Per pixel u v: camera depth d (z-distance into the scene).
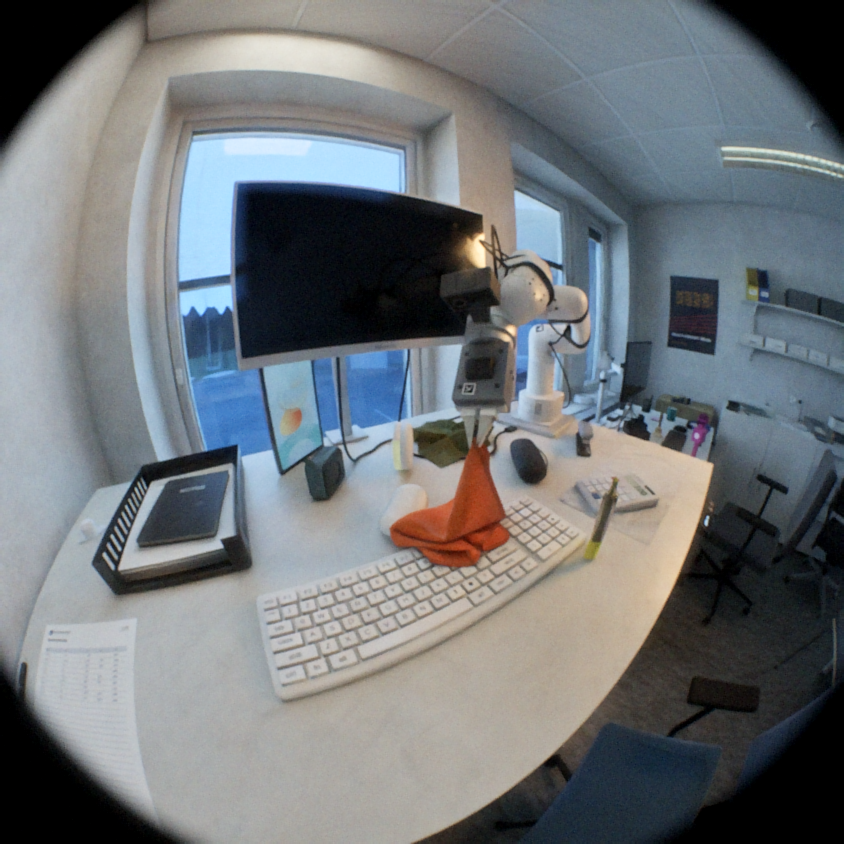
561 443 0.705
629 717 0.542
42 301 0.238
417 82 0.731
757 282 1.143
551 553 0.335
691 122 0.603
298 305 0.435
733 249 1.331
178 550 0.297
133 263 0.515
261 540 0.384
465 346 0.403
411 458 0.597
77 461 0.390
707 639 0.714
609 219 1.956
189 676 0.152
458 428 0.760
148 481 0.458
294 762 0.103
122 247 0.446
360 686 0.192
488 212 1.113
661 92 0.511
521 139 1.098
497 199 1.120
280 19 0.290
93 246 0.378
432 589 0.296
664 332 2.160
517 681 0.192
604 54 0.434
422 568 0.324
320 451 0.526
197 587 0.272
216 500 0.410
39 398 0.255
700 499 0.402
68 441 0.362
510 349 0.376
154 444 0.654
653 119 0.747
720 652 0.602
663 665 0.711
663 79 0.417
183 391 0.840
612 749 0.285
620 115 0.835
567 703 0.157
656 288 2.113
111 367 0.519
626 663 0.178
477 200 1.065
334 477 0.520
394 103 0.795
